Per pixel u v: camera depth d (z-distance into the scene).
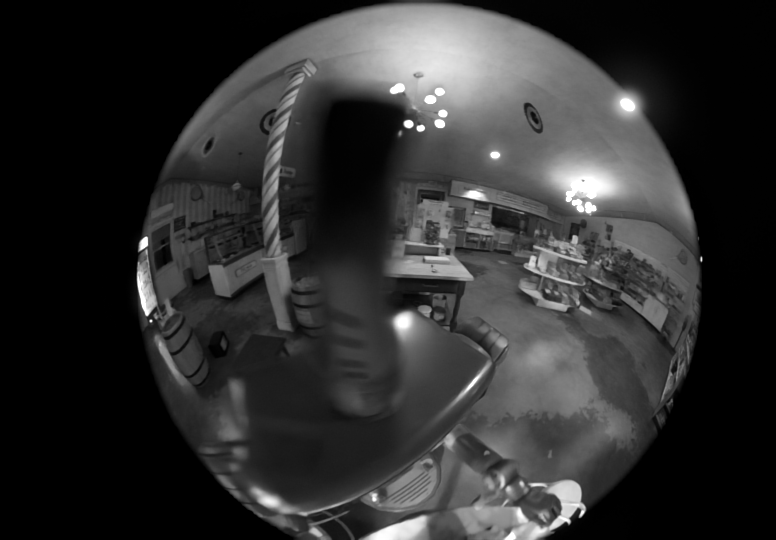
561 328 2.231
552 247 2.559
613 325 2.194
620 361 1.281
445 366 0.178
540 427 0.903
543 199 5.555
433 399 0.140
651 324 1.836
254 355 0.774
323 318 0.066
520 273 4.669
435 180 6.008
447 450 0.850
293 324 1.762
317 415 0.104
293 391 0.116
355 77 1.032
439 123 1.401
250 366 0.686
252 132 1.330
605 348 1.636
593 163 1.786
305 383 0.128
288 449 0.065
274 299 1.577
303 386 0.124
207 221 2.407
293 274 3.286
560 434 0.768
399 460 0.087
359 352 0.078
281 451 0.060
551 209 6.570
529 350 1.827
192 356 0.497
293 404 0.104
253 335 0.926
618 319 2.399
